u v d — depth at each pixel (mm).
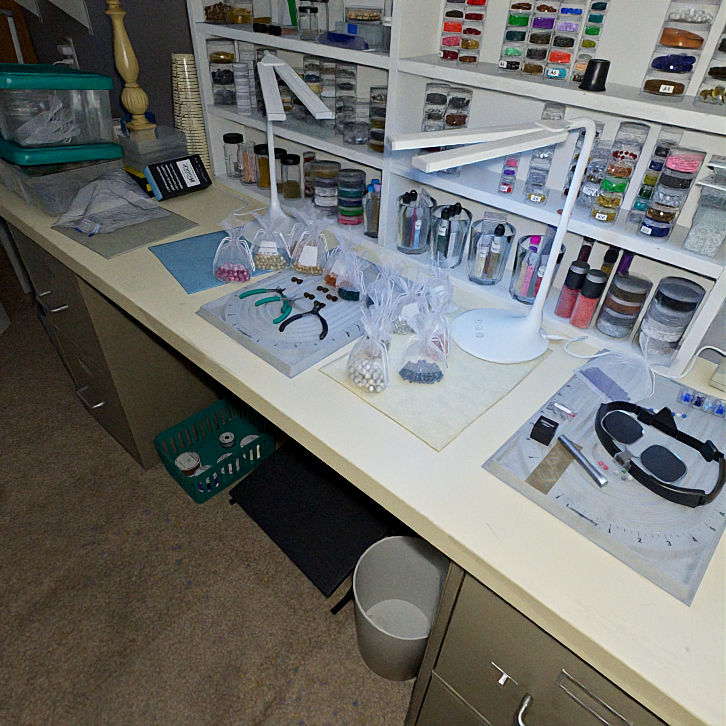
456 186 850
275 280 916
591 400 695
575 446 622
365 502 1287
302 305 849
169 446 1481
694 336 704
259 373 729
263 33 993
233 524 1369
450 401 694
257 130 1278
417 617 1194
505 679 624
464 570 589
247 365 741
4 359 1866
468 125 897
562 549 528
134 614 1174
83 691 1049
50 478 1461
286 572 1270
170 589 1224
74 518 1363
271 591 1230
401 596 1215
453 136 580
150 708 1031
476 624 624
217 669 1092
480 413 679
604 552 528
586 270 785
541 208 774
